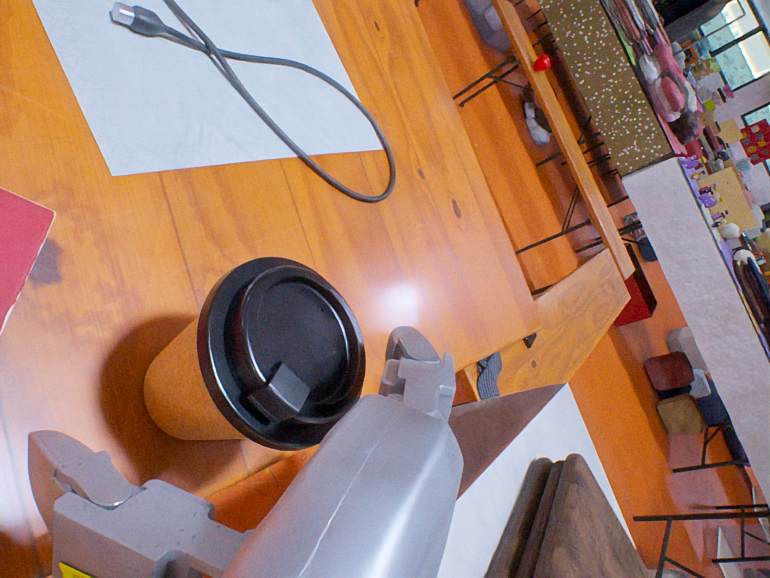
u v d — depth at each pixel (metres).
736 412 2.957
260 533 0.114
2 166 0.255
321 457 0.129
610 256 2.200
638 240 4.931
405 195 0.538
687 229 2.921
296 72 0.470
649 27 2.912
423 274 0.509
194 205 0.335
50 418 0.232
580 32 3.034
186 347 0.225
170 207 0.321
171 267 0.306
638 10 2.897
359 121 0.521
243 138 0.389
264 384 0.193
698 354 4.280
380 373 0.410
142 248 0.297
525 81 4.024
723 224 3.132
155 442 0.263
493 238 0.664
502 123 3.232
